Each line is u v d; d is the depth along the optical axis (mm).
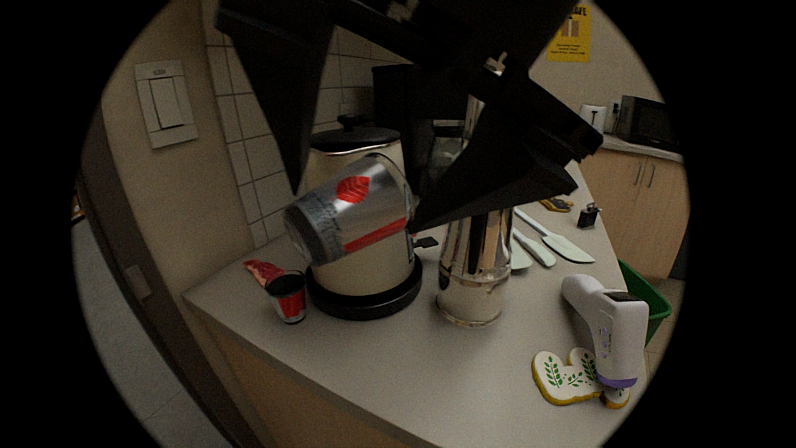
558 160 112
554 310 339
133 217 320
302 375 281
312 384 279
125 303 1711
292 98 81
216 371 485
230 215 465
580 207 626
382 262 330
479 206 121
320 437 413
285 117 89
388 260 333
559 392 233
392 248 332
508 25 65
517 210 609
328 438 393
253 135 466
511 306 353
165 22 299
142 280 337
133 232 323
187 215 398
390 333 325
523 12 62
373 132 301
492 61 1981
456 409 238
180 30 323
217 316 359
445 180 143
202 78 372
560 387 237
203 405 501
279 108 86
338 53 609
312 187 310
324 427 376
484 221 230
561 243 467
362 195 130
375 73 639
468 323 323
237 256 492
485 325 321
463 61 71
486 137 127
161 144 339
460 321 326
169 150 356
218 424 538
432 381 266
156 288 361
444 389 257
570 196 692
